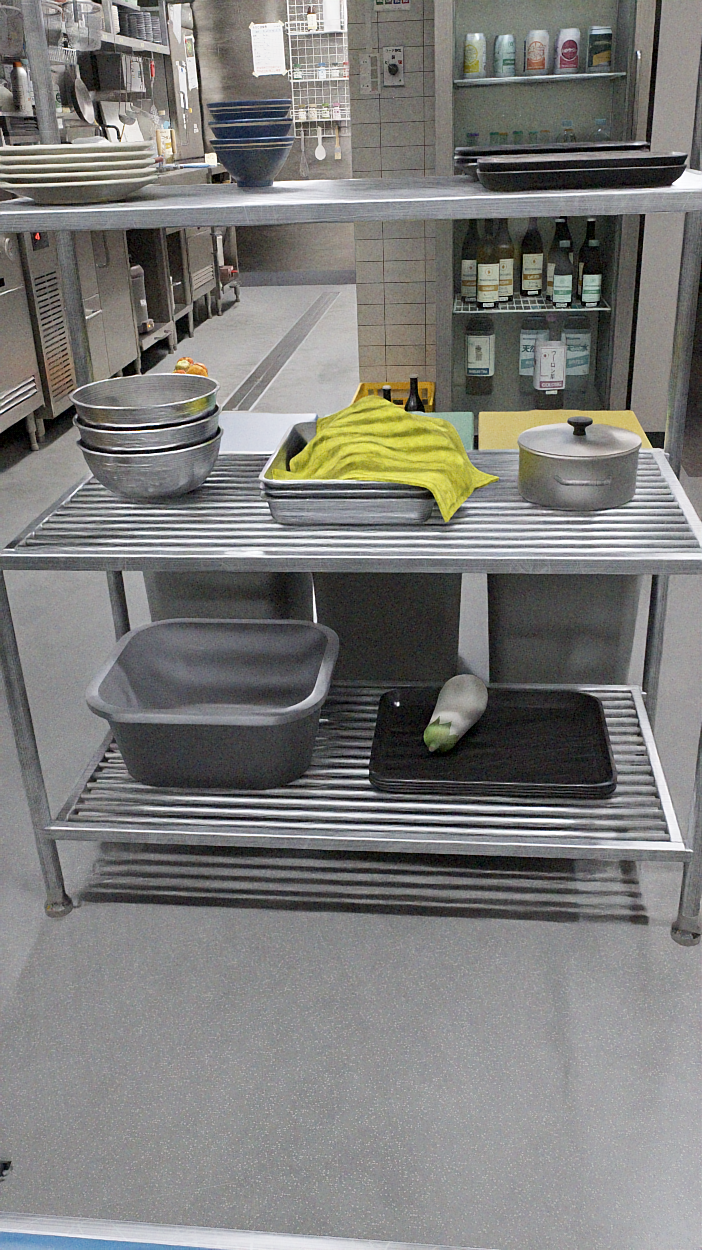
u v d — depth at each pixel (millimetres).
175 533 1367
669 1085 1252
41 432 3967
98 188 1196
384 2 3410
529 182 1117
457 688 1632
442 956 1459
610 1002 1372
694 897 1430
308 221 1105
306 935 1507
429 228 3711
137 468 1417
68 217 1129
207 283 6183
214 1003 1396
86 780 1602
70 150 1166
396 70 3477
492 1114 1225
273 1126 1221
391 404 1458
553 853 1423
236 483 1565
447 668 1939
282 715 1462
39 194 1205
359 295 3836
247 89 7109
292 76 7047
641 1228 1093
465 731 1615
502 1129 1206
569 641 1881
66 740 2016
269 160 1374
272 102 1338
